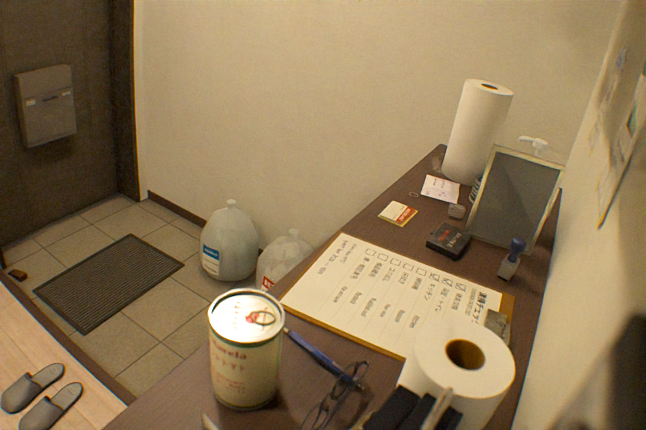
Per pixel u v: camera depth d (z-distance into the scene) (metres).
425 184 0.983
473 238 0.824
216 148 2.054
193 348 1.634
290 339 0.543
